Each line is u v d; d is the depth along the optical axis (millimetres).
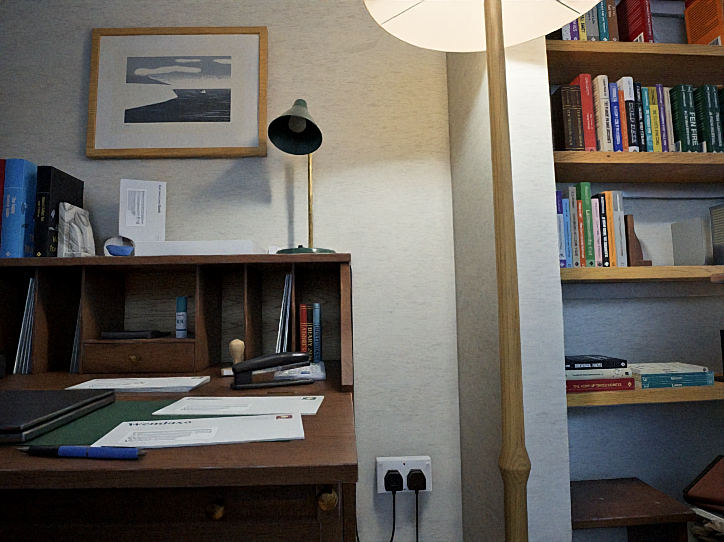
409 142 1309
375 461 1227
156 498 727
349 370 776
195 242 1019
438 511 1222
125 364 1006
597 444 1255
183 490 734
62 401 589
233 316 1219
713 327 1298
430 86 1326
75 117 1276
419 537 1214
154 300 1214
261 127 1270
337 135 1302
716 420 1275
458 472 1234
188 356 1013
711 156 1133
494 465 953
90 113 1253
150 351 1010
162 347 1012
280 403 661
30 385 849
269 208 1276
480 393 1049
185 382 821
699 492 1044
